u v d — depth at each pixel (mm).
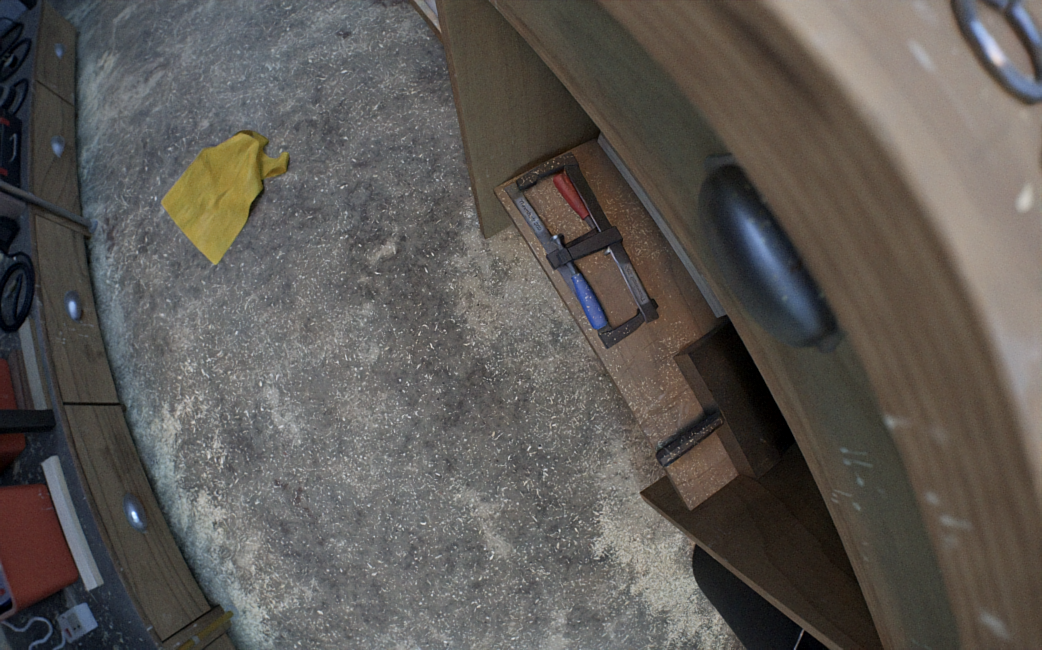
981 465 55
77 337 771
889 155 53
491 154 612
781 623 446
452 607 806
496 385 885
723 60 75
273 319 906
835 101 57
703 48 78
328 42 1038
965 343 52
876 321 73
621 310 687
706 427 601
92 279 925
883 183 57
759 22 61
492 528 836
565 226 710
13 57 795
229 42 1053
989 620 58
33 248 700
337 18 1055
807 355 180
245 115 1000
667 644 786
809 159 70
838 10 56
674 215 236
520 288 918
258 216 948
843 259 75
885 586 177
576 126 665
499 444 865
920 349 64
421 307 911
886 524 162
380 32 1041
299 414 872
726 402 599
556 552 828
